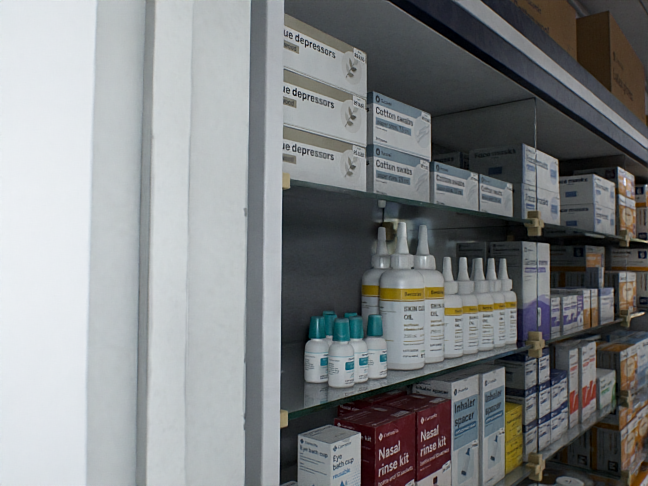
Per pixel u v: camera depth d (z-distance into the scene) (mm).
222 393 355
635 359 1495
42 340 233
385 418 632
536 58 865
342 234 1019
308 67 525
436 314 712
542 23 1048
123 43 308
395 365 662
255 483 426
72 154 244
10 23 227
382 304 679
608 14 1359
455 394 740
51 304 236
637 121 1412
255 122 440
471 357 1398
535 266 972
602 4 2190
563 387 1075
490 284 858
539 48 882
